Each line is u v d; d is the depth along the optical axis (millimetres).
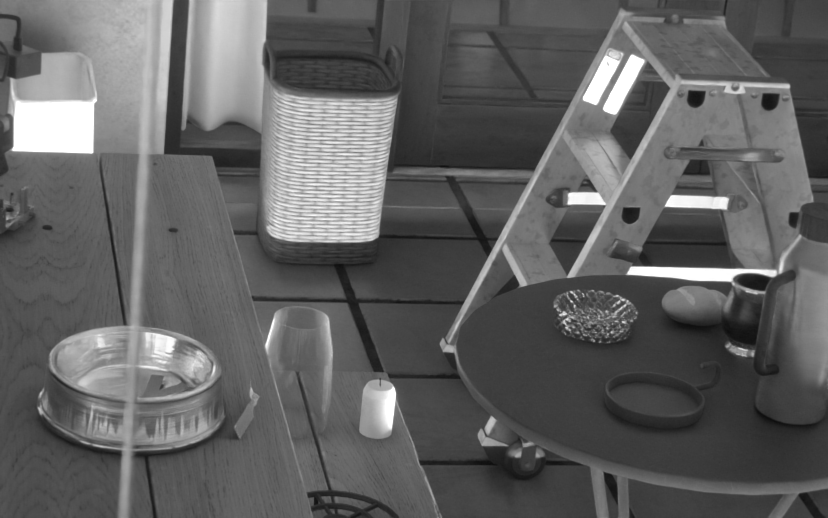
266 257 5063
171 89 5428
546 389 2938
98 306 2923
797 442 2868
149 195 3287
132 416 937
